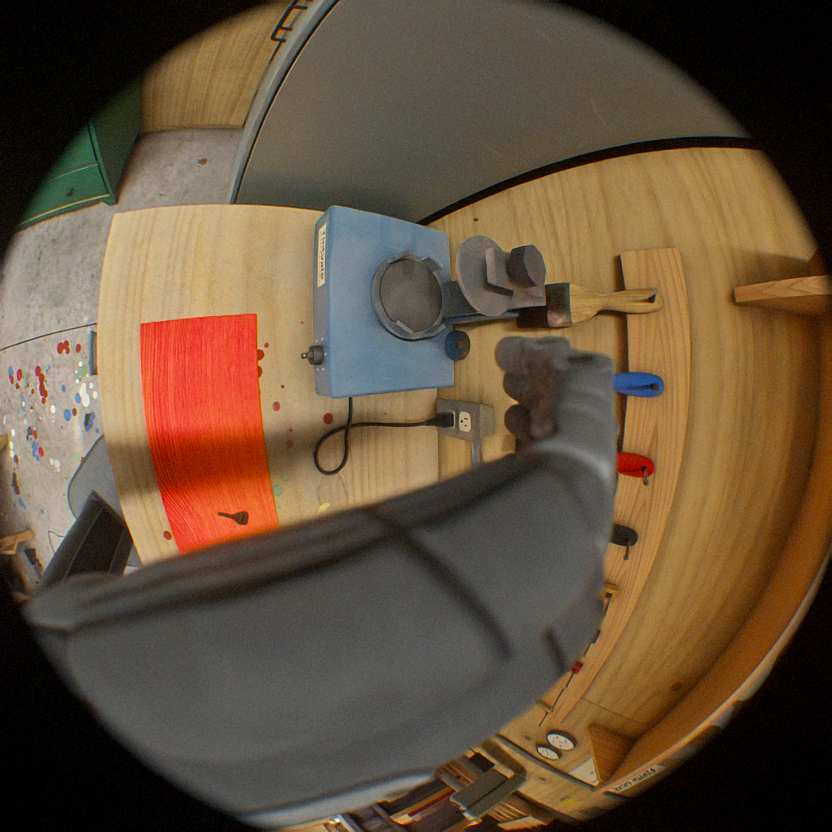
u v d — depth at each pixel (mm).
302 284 452
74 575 311
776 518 159
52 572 239
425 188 462
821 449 92
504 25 87
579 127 230
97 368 268
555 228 385
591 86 144
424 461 657
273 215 397
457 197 495
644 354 308
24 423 480
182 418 365
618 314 341
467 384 595
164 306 324
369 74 173
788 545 126
